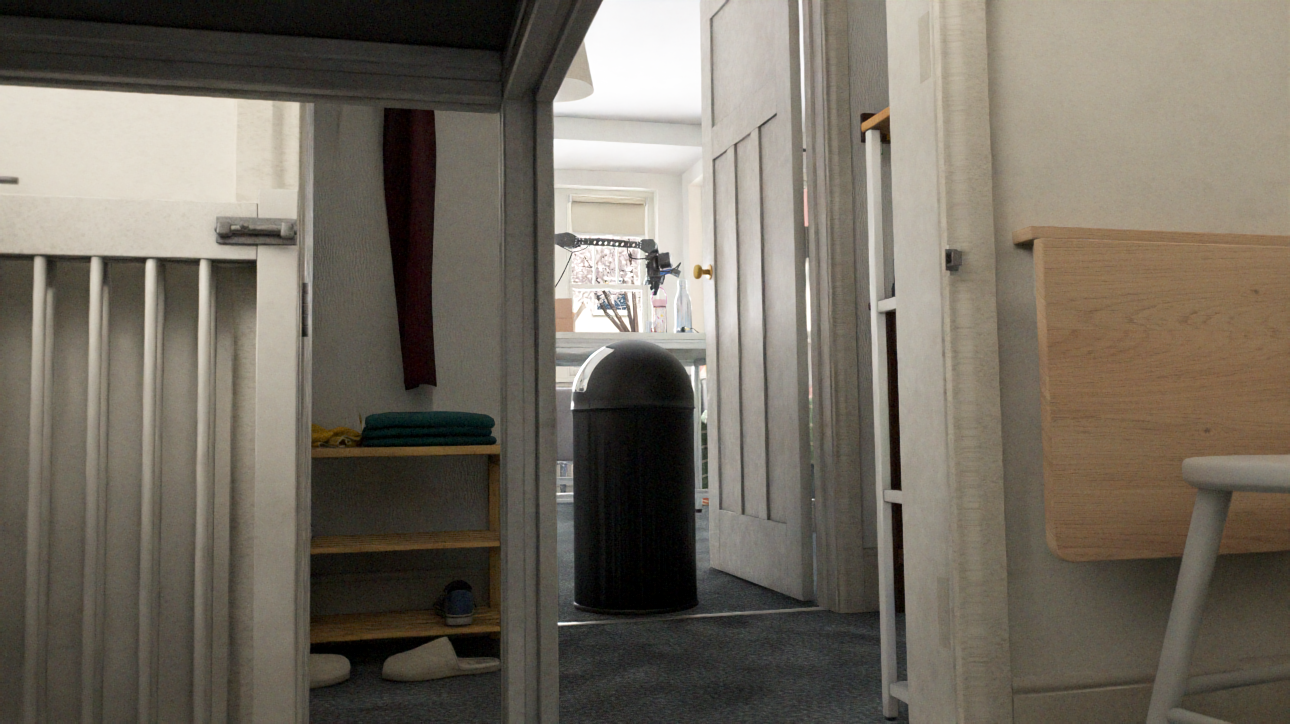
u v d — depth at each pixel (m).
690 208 7.845
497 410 2.549
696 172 7.650
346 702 1.903
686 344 4.522
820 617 2.665
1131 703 1.369
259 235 1.076
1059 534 1.307
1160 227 1.454
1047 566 1.372
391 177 2.504
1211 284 1.391
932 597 1.377
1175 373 1.367
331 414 2.452
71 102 1.118
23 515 1.079
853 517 2.744
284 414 1.071
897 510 2.725
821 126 2.831
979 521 1.333
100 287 1.042
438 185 2.552
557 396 6.228
